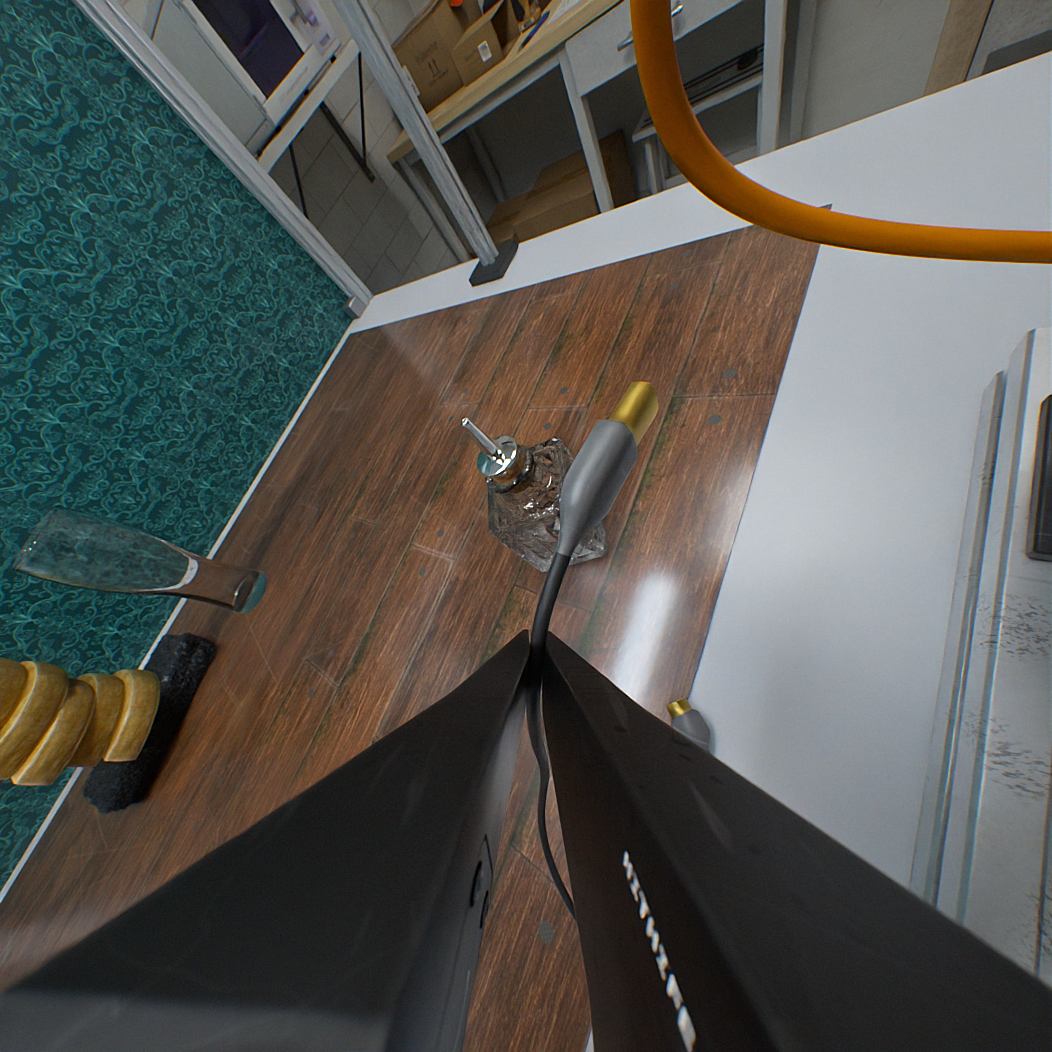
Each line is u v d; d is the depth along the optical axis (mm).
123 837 416
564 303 397
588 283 390
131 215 489
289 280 641
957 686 144
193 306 553
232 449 626
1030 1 904
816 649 182
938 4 951
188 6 743
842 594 185
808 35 1037
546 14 976
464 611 299
